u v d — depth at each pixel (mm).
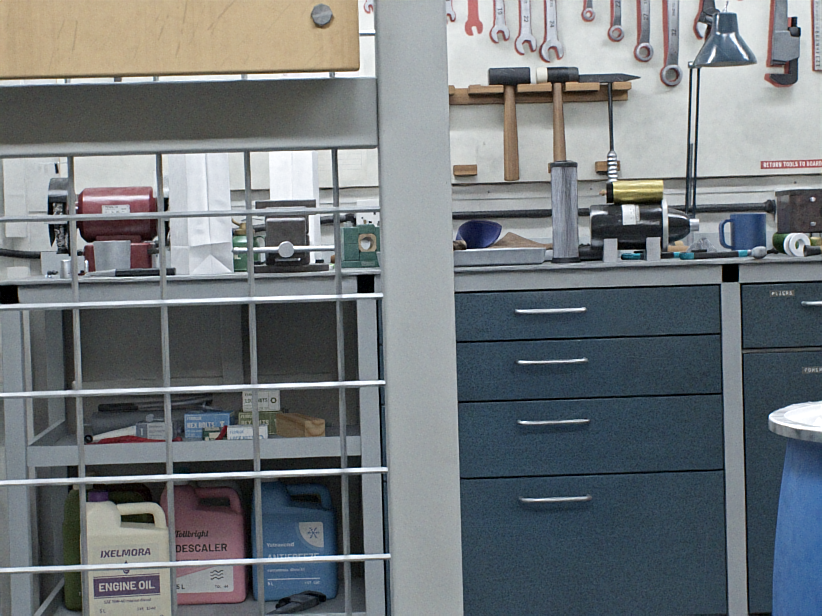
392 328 1055
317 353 4551
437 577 1062
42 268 4482
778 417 1912
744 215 4224
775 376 3919
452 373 1058
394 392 1057
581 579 3917
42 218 1061
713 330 3910
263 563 1075
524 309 3891
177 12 1011
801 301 3916
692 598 3929
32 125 1047
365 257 4209
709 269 3905
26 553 3865
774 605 1916
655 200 3979
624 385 3906
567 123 4534
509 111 4472
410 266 1055
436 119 1052
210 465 4549
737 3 4542
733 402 3917
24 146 1048
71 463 3882
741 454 3922
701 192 4574
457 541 1062
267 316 4542
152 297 3856
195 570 4225
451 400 1058
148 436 4266
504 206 4557
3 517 4532
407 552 1061
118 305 1065
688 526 3923
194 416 4298
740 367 3915
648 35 4500
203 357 4539
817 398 3925
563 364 3899
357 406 4490
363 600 4228
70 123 1048
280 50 1014
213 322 4537
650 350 3906
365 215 4505
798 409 2008
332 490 4565
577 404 3903
